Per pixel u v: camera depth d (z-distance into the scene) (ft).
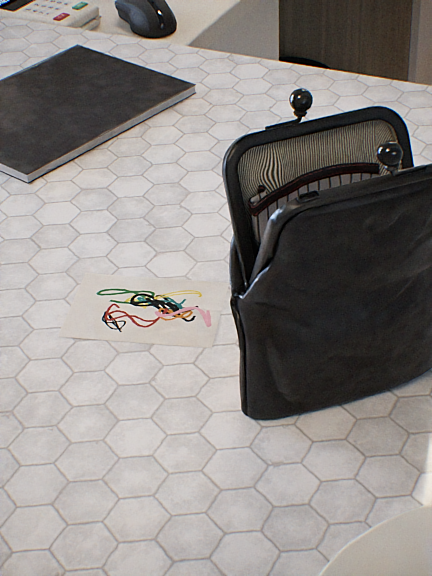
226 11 5.286
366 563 1.884
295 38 8.836
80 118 3.795
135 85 3.978
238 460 2.533
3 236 3.300
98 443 2.593
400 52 8.523
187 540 2.352
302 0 8.647
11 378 2.789
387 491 2.441
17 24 4.533
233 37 5.535
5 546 2.358
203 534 2.364
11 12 5.105
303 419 2.631
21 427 2.646
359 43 8.628
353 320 2.489
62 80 4.032
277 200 2.523
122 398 2.714
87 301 3.027
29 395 2.735
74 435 2.618
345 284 2.427
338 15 8.584
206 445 2.575
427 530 1.909
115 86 3.977
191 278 3.097
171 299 3.020
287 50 8.919
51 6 5.138
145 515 2.412
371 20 8.491
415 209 2.378
